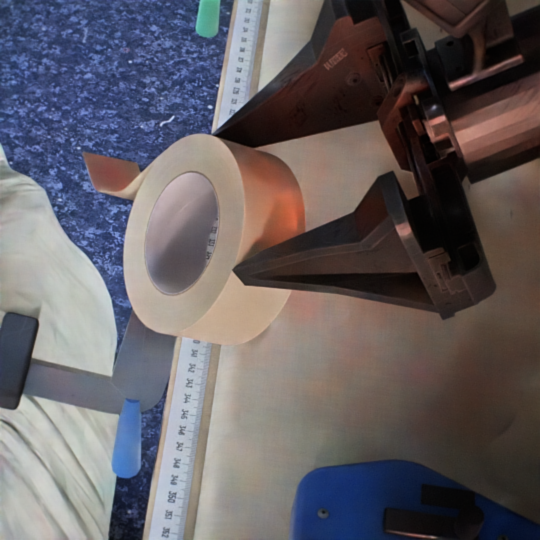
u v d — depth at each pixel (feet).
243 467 2.159
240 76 3.011
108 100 6.628
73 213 6.145
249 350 2.305
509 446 2.248
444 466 2.208
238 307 1.940
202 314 1.932
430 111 1.816
